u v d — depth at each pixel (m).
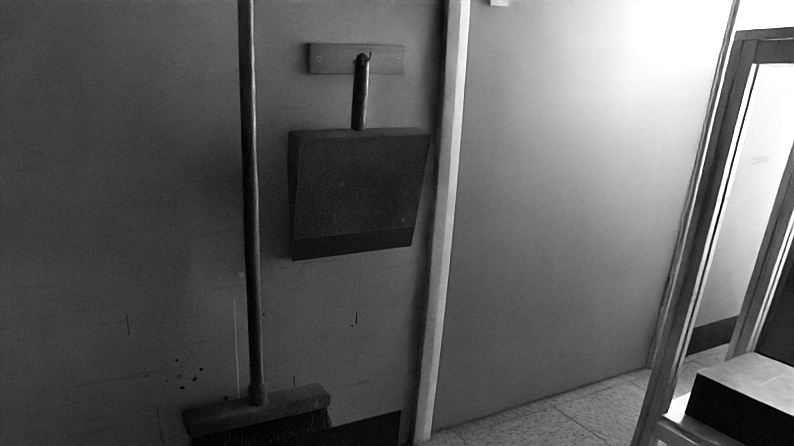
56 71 0.784
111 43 0.799
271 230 1.005
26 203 0.833
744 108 0.900
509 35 1.049
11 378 0.917
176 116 0.873
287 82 0.920
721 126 0.928
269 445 1.066
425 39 0.984
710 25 1.247
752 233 1.617
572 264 1.339
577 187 1.257
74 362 0.951
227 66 0.875
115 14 0.786
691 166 1.395
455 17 0.976
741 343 1.231
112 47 0.801
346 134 0.932
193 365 1.040
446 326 1.247
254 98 0.849
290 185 0.956
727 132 0.920
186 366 1.036
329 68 0.926
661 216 1.414
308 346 1.122
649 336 1.582
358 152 0.942
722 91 0.915
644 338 1.574
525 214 1.223
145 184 0.893
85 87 0.807
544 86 1.123
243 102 0.846
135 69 0.825
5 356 0.901
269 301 1.054
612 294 1.442
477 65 1.046
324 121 0.969
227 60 0.871
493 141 1.122
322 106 0.958
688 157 1.378
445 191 1.100
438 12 0.975
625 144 1.271
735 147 0.933
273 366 1.108
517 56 1.072
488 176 1.147
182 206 0.929
